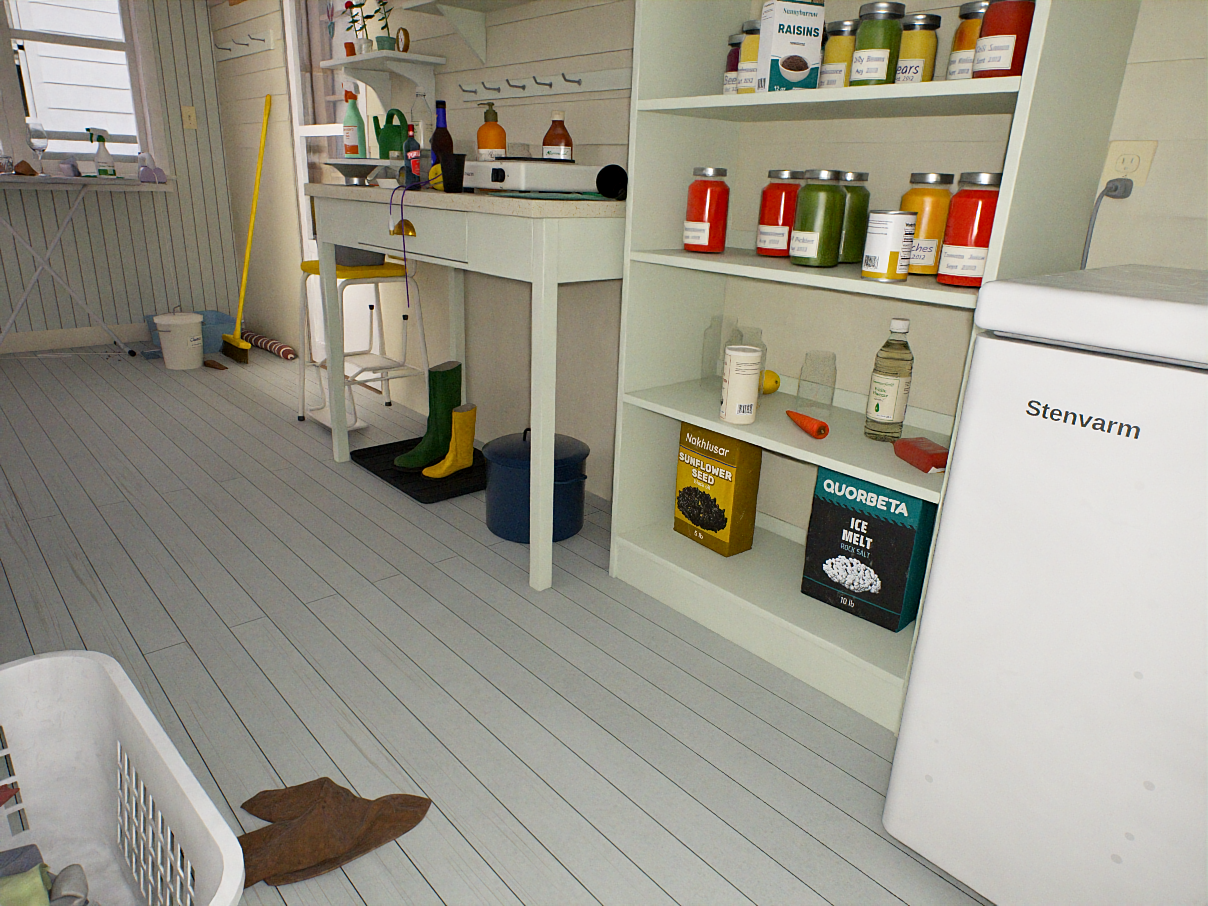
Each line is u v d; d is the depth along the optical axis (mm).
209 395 3427
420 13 2740
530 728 1437
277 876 1106
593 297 2344
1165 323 795
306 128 3608
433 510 2348
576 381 2487
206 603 1806
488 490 2174
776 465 1956
